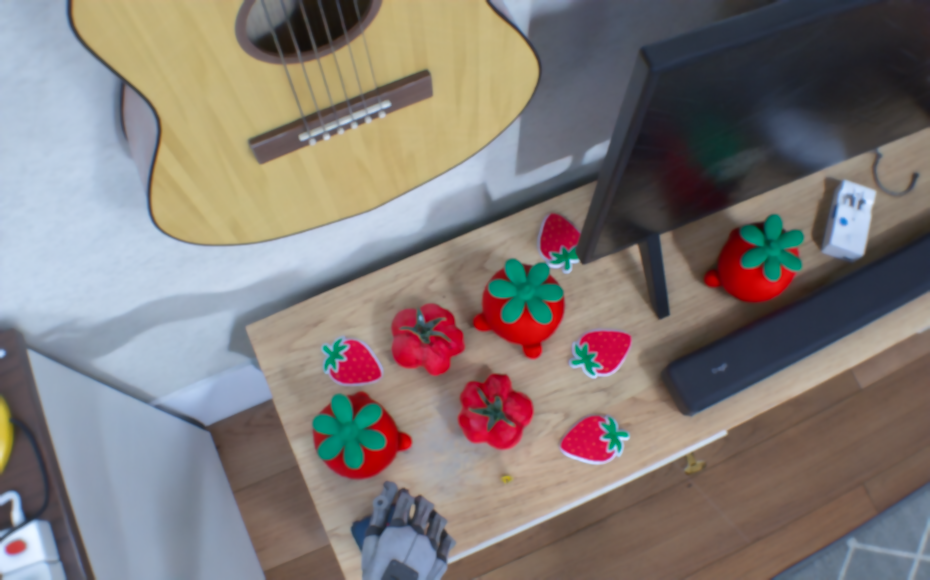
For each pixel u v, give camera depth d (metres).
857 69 0.721
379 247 1.104
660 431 1.003
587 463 0.993
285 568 1.435
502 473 0.992
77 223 0.733
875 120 0.897
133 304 0.939
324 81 0.518
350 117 0.574
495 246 1.086
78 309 0.888
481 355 1.039
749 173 0.894
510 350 1.041
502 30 0.570
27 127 0.583
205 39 0.449
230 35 0.455
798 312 0.990
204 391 1.323
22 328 0.868
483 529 0.971
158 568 0.947
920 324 1.038
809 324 0.984
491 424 0.946
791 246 0.956
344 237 1.026
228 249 0.919
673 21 0.861
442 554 0.840
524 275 0.953
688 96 0.634
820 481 1.459
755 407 1.009
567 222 1.089
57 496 0.757
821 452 1.476
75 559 0.738
